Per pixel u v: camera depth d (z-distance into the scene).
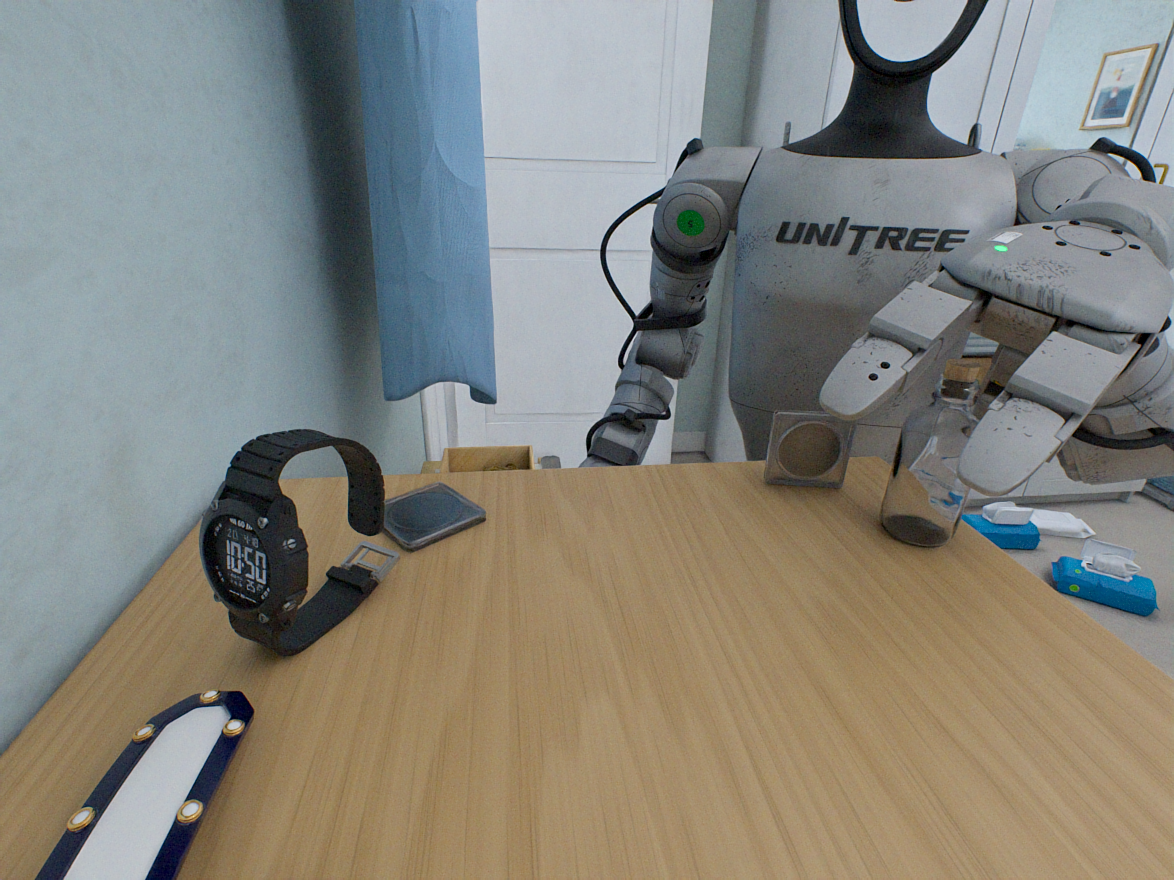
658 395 0.666
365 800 0.192
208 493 0.375
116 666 0.240
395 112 0.495
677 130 1.933
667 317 0.657
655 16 1.800
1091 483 0.434
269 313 0.482
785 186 0.487
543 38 1.795
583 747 0.212
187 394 0.354
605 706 0.228
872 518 0.360
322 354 0.619
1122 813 0.195
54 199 0.253
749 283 0.519
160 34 0.338
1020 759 0.212
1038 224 0.287
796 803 0.195
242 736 0.199
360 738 0.213
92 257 0.275
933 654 0.258
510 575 0.300
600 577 0.301
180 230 0.352
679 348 0.671
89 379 0.271
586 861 0.177
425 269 0.542
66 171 0.261
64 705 0.223
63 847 0.163
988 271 0.262
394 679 0.238
